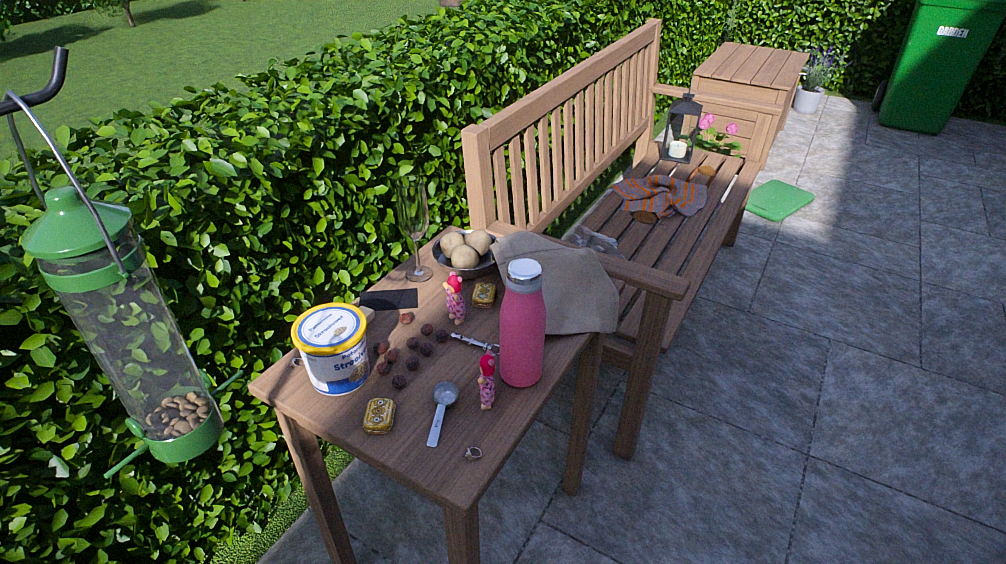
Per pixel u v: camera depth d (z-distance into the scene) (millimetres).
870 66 4118
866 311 2206
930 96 3480
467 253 1125
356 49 1654
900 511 1526
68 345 914
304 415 882
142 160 1069
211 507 1369
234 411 1369
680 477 1621
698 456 1677
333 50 1658
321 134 1295
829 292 2303
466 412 886
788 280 2369
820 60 4185
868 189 3019
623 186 2130
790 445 1706
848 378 1923
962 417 1783
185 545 1326
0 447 874
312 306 1470
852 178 3121
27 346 855
